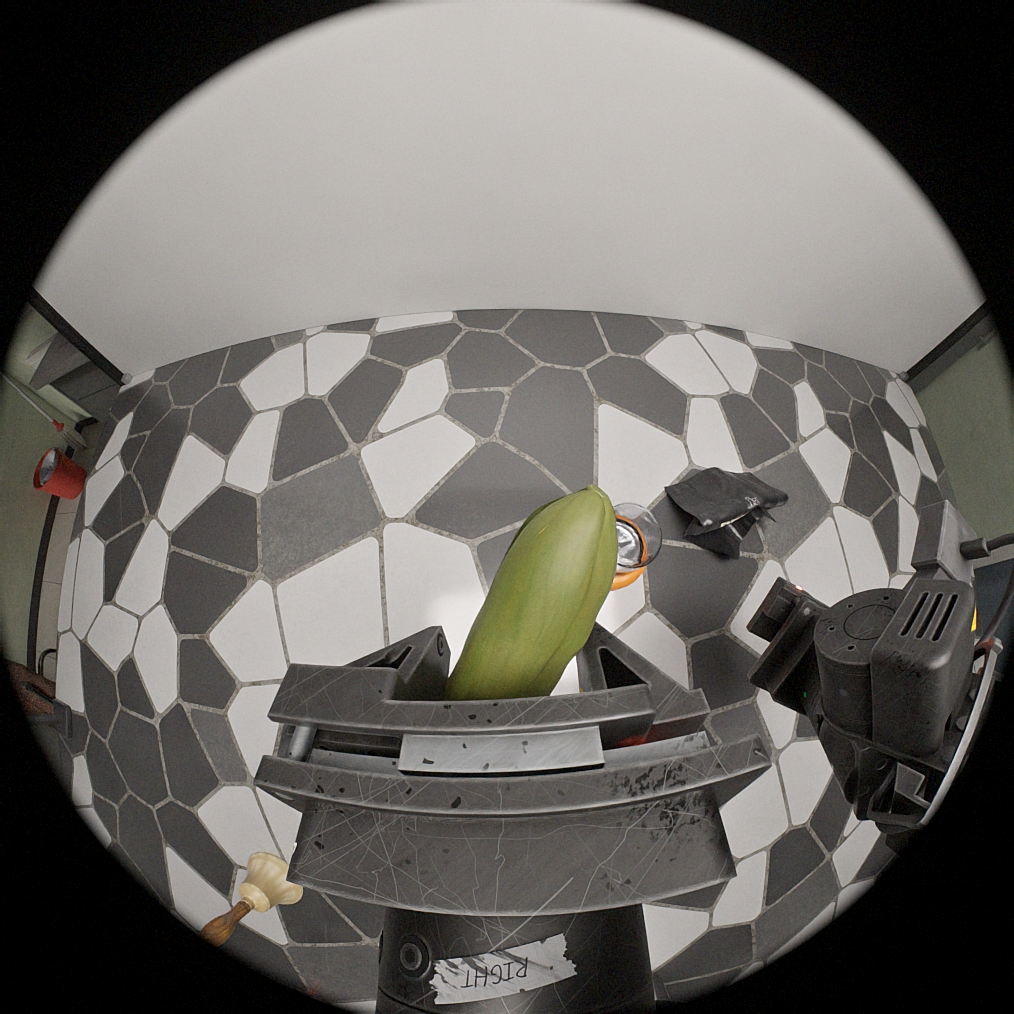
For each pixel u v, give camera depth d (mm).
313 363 485
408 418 452
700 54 146
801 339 528
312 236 356
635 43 151
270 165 247
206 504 408
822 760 304
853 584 385
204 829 260
